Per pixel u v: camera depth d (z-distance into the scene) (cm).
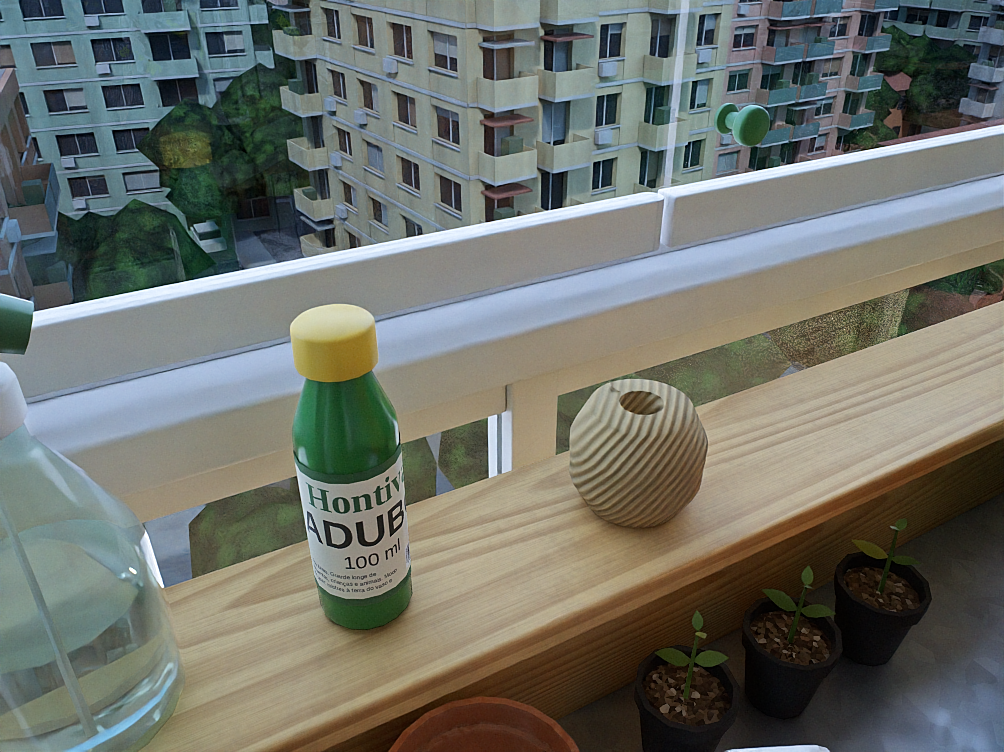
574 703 55.0
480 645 36.8
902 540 69.1
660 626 55.9
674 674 51.3
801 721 54.4
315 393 31.7
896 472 48.1
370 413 32.2
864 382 56.6
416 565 41.3
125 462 43.0
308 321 31.3
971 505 73.2
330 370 30.6
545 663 51.1
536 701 52.6
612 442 40.8
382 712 34.7
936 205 73.5
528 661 50.1
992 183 79.3
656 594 41.1
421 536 43.1
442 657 36.2
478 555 41.9
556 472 47.9
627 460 40.5
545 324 53.3
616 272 60.4
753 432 51.4
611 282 58.8
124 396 45.6
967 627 61.3
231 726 33.2
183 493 49.4
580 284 58.5
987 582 65.3
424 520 44.2
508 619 38.1
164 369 47.9
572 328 54.4
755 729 53.9
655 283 58.6
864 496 47.4
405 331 52.3
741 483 46.9
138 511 48.4
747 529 43.5
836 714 54.9
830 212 71.2
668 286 58.2
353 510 33.4
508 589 39.8
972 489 71.6
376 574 35.6
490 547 42.4
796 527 45.0
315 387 31.7
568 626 38.6
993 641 60.1
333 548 34.6
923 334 62.8
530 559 41.6
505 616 38.3
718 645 60.1
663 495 41.1
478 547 42.4
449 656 36.3
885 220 70.0
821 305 72.3
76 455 41.5
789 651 52.5
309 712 33.8
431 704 47.3
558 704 54.0
